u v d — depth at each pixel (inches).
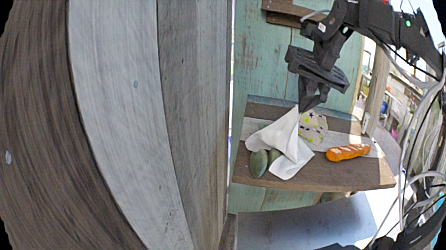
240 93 28.00
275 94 26.48
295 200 36.22
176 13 6.97
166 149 8.04
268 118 20.65
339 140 16.53
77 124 2.70
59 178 2.00
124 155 4.81
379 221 9.92
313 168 13.04
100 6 2.60
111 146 4.13
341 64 20.54
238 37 23.82
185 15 7.98
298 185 11.80
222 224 38.38
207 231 20.27
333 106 24.15
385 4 2.22
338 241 10.58
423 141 24.39
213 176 20.88
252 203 39.86
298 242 11.82
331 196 28.48
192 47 9.80
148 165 6.42
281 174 12.32
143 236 5.82
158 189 7.36
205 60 12.77
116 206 4.34
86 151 3.07
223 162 28.30
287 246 11.71
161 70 6.76
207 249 21.44
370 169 11.62
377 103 16.03
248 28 22.79
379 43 4.27
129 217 4.96
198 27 10.17
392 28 2.37
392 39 2.90
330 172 12.37
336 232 11.50
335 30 6.34
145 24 4.90
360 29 5.00
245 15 21.93
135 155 5.47
